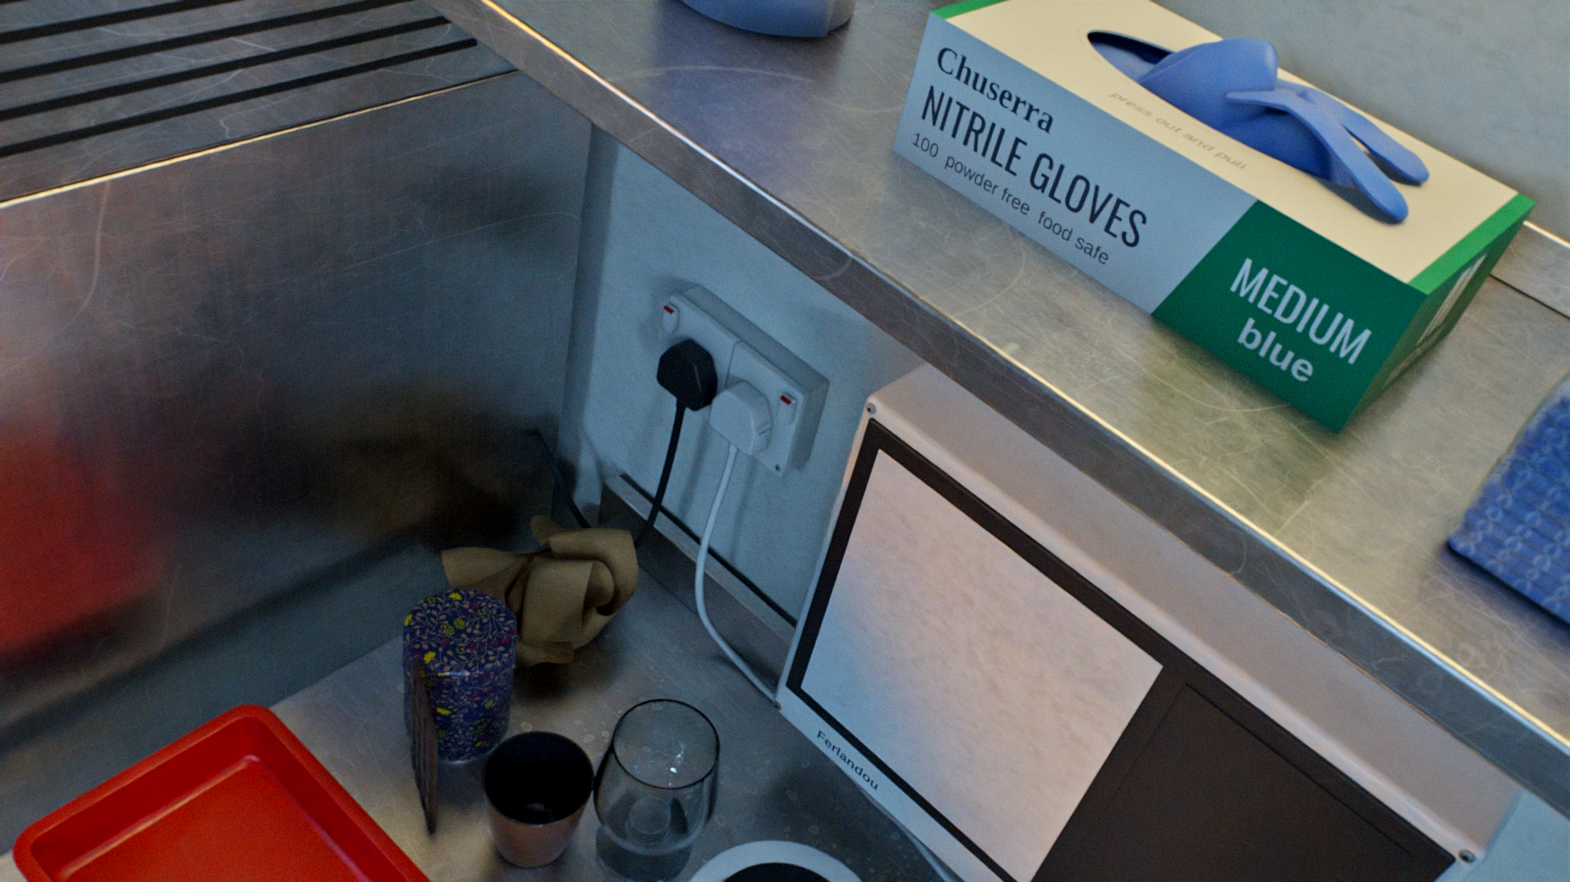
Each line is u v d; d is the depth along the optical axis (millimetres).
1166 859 795
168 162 750
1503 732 419
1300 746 696
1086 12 587
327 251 873
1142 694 755
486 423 1111
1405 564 455
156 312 803
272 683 1104
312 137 811
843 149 588
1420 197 517
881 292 526
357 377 964
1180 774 760
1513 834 749
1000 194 566
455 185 924
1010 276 539
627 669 1128
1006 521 777
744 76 620
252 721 970
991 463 796
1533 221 607
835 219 544
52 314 752
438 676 956
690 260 1040
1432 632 432
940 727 892
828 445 1016
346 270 896
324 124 813
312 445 971
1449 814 667
